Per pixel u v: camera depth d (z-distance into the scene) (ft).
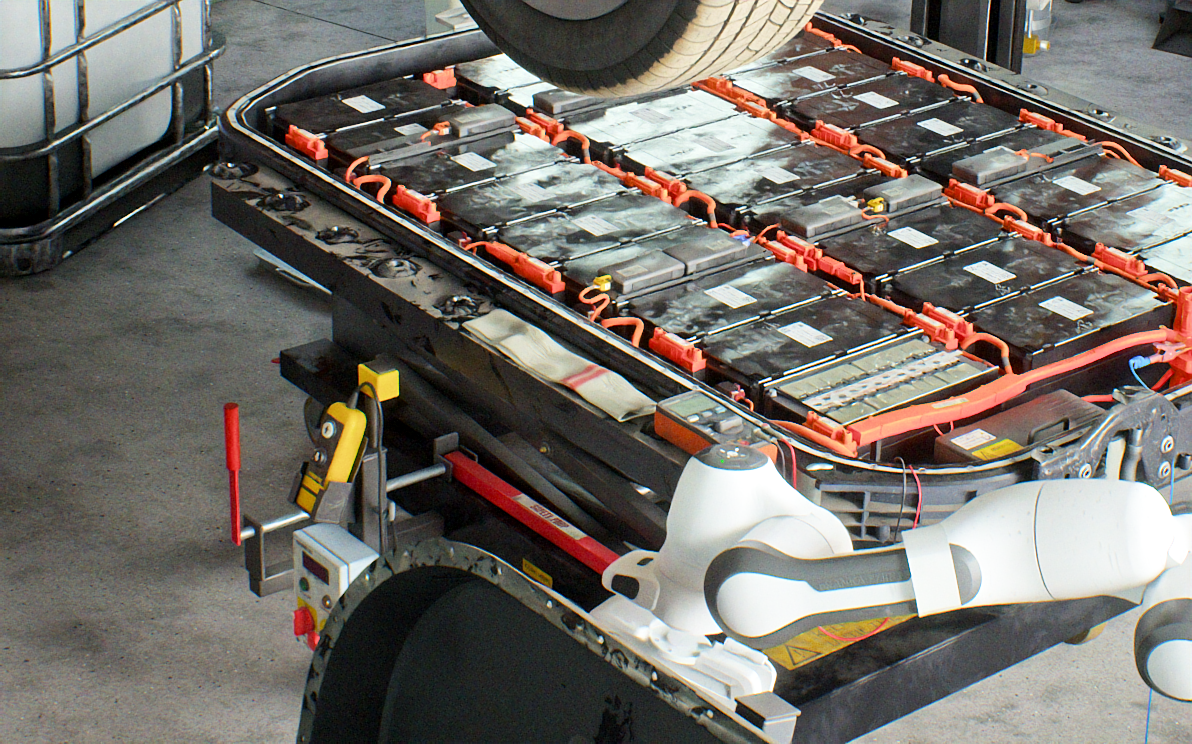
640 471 13.382
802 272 15.106
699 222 15.752
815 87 17.919
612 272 14.766
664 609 8.516
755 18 12.030
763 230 15.649
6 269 21.327
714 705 7.219
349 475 14.719
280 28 27.387
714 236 15.289
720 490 8.366
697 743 7.616
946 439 13.448
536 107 17.313
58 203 21.564
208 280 21.597
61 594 16.976
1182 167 16.896
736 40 12.113
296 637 15.228
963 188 16.303
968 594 7.948
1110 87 26.761
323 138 16.743
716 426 13.080
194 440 19.040
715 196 16.090
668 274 14.864
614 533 16.658
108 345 20.398
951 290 14.958
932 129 17.279
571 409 13.737
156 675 16.163
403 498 17.659
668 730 7.707
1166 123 25.874
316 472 14.691
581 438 13.721
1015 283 15.080
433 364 17.597
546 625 8.112
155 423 19.249
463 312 14.612
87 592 17.020
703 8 11.803
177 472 18.585
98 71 21.929
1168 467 13.584
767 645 8.139
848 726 15.313
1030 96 17.882
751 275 15.040
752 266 15.155
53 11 21.178
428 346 14.673
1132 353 14.795
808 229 15.493
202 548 17.630
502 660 8.270
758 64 18.296
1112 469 13.464
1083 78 26.975
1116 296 14.965
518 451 19.131
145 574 17.274
